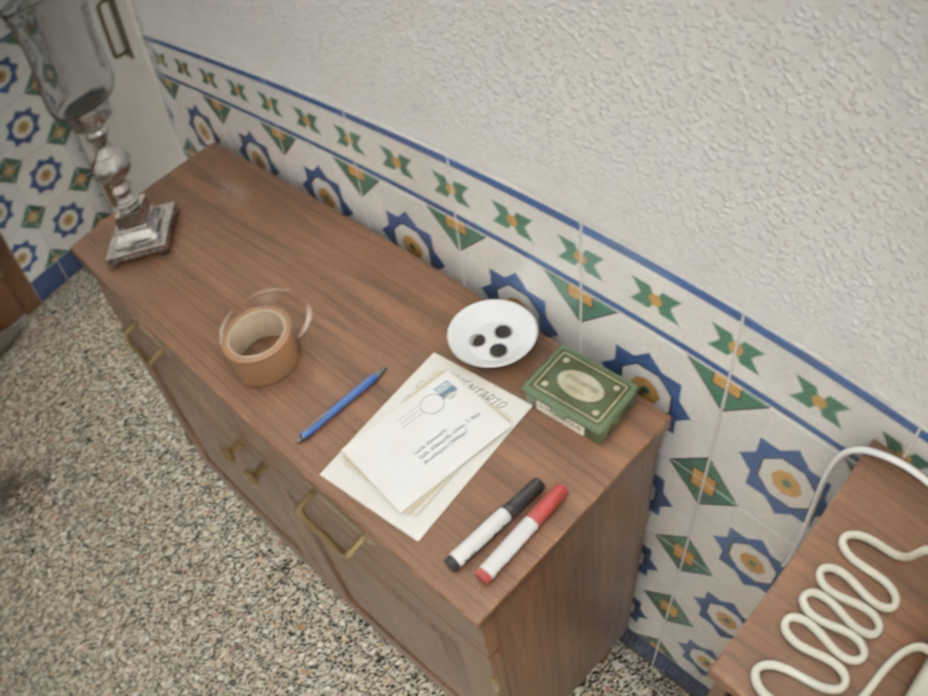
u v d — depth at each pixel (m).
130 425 1.977
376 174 1.024
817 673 0.604
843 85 0.492
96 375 2.084
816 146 0.549
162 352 1.131
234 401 0.968
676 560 1.191
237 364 0.944
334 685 1.592
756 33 0.510
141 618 1.682
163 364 1.257
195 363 1.007
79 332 2.186
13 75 1.719
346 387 0.969
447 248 1.035
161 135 1.520
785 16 0.481
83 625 1.674
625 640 1.588
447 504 0.876
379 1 0.762
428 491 0.882
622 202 0.754
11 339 2.164
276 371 0.966
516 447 0.911
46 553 1.780
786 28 0.489
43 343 2.178
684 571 1.197
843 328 0.662
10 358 2.160
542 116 0.740
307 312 1.041
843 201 0.568
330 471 0.905
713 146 0.624
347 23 0.827
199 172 1.248
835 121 0.520
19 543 1.799
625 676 1.578
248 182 1.215
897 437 0.692
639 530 1.146
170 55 1.194
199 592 1.713
